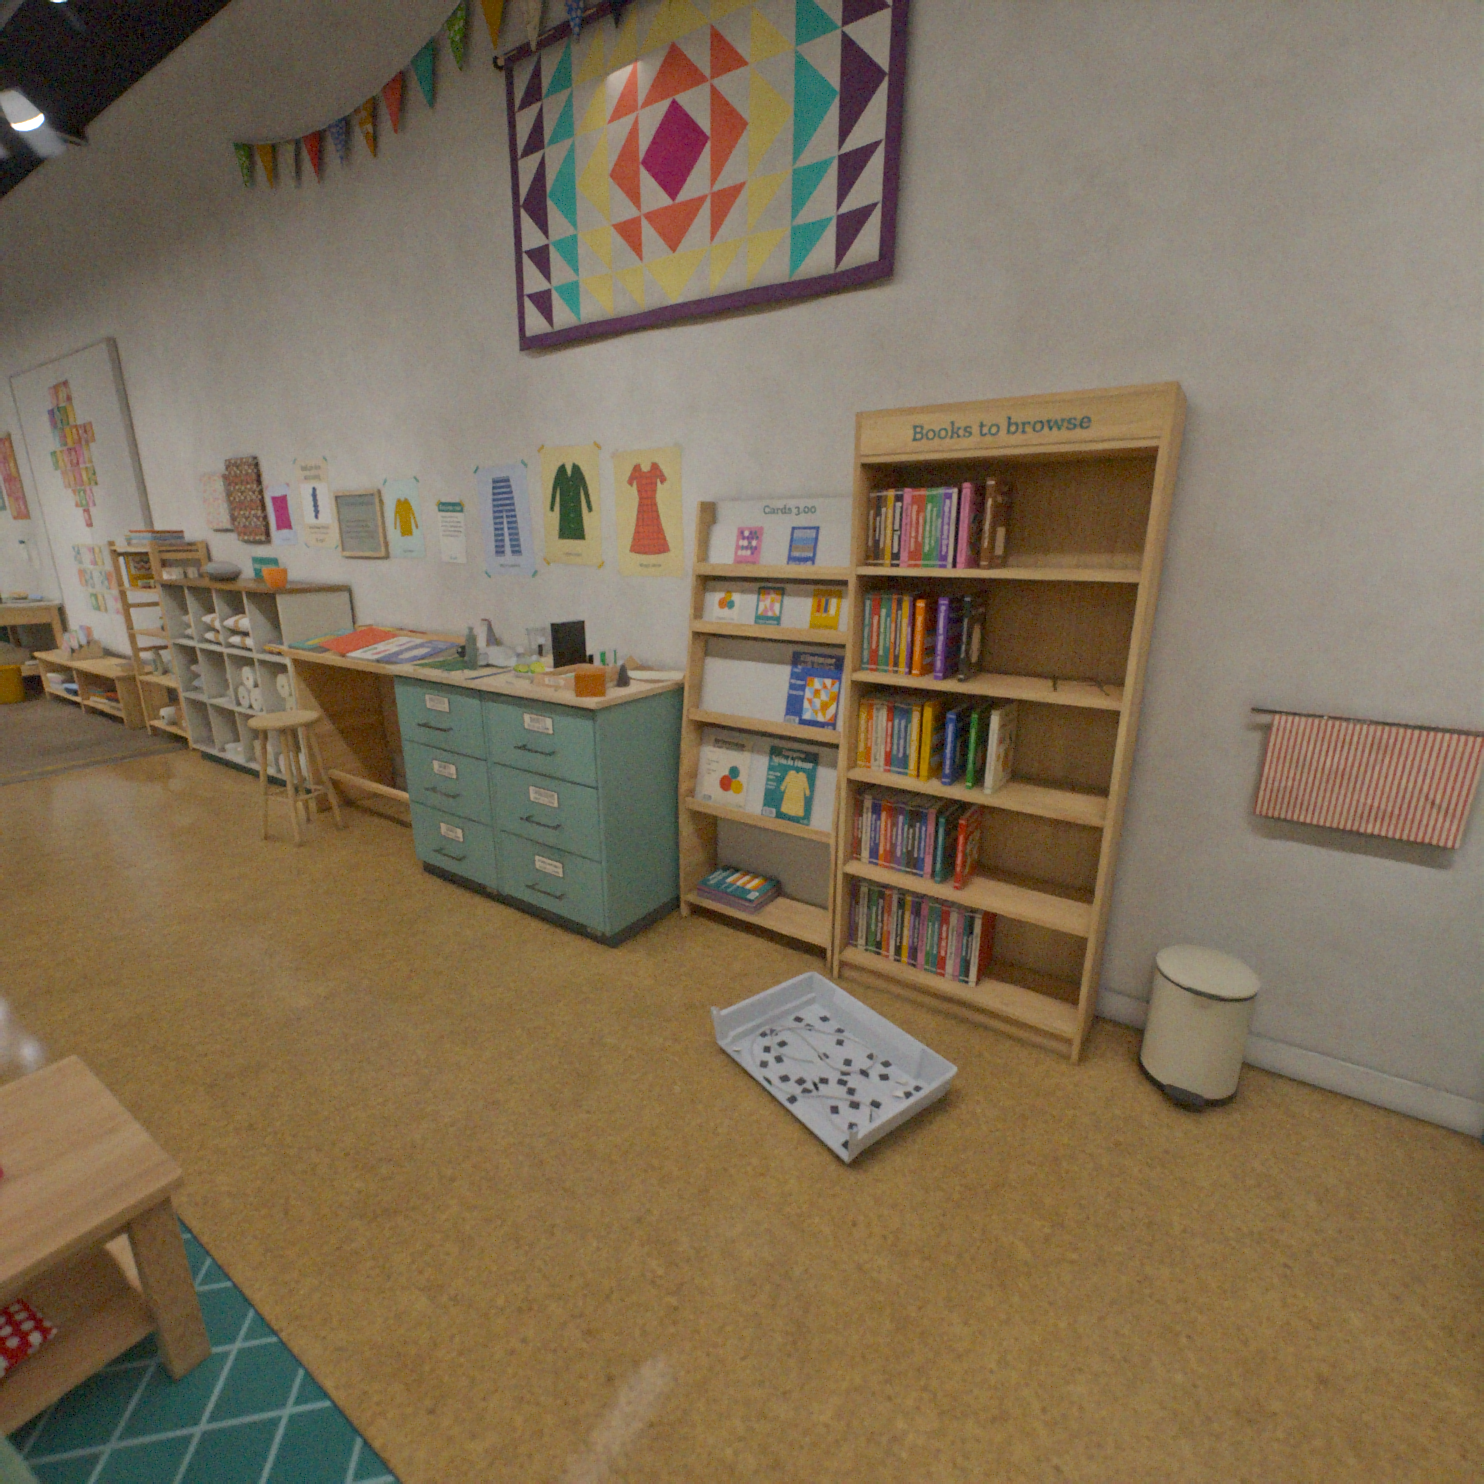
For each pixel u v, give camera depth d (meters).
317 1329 1.469
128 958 2.761
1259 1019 2.181
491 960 2.752
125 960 2.748
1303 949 2.079
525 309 3.090
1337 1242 1.654
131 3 3.823
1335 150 1.692
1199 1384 1.376
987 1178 1.818
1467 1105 1.938
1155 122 1.859
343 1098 2.074
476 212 3.191
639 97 2.604
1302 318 1.787
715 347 2.691
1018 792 2.239
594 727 2.584
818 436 2.546
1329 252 1.735
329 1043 2.299
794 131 2.331
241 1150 1.897
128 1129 1.404
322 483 4.325
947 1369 1.400
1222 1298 1.532
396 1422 1.315
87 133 4.975
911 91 2.150
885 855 2.498
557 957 2.772
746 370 2.642
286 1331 1.465
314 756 4.162
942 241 2.192
